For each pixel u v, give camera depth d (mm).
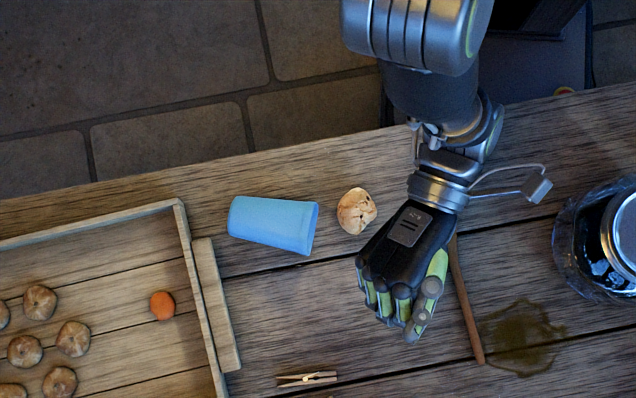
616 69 1892
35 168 1853
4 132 1862
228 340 1006
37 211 1057
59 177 1851
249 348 1038
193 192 1062
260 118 1871
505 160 1070
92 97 1874
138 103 1873
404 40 549
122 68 1883
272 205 1007
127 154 1858
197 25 1897
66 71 1881
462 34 532
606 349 1042
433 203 841
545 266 1054
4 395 1003
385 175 1067
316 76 1889
